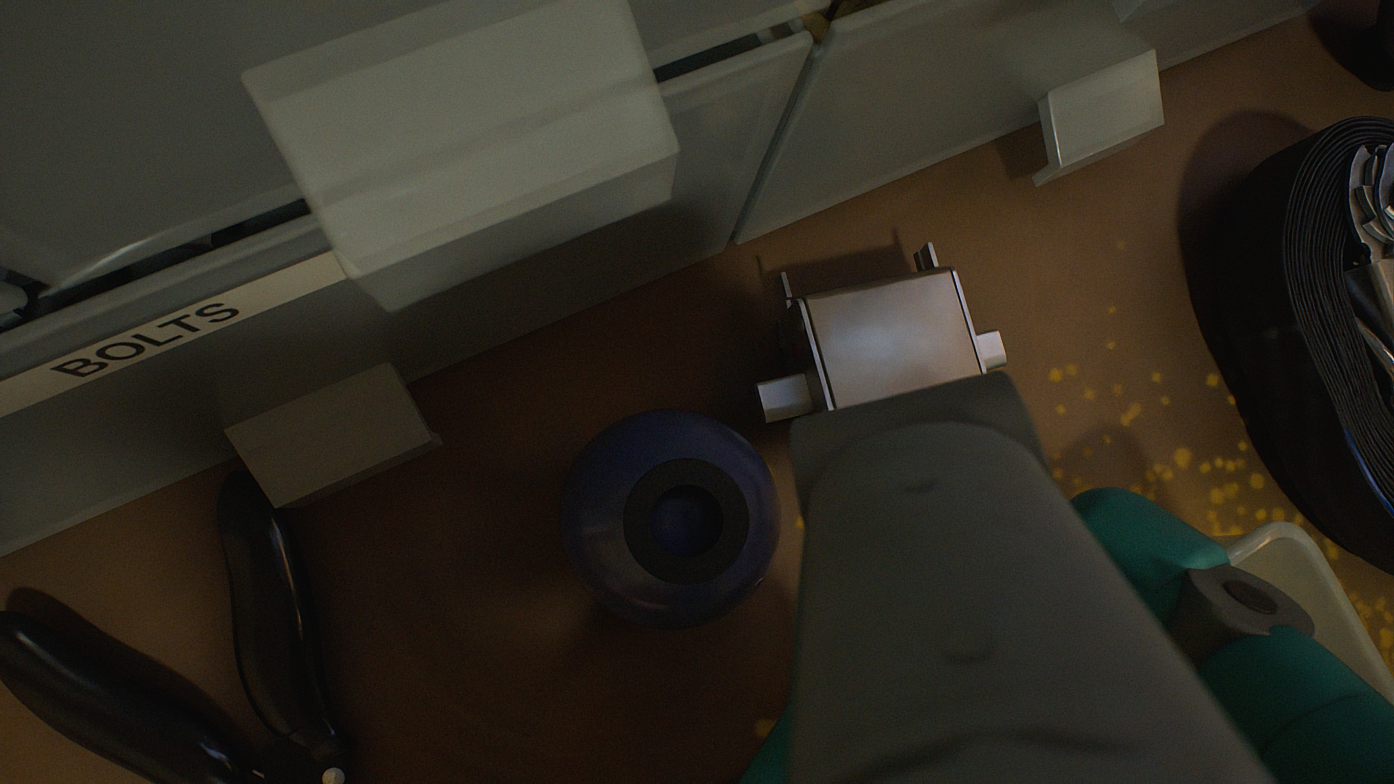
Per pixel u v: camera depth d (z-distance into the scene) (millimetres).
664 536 159
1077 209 250
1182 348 248
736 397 227
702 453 167
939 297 208
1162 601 121
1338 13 277
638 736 209
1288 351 220
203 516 204
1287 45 272
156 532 201
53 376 113
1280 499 244
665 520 160
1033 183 250
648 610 167
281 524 195
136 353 119
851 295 205
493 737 205
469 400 217
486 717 205
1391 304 217
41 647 183
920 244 241
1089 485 237
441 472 213
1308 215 219
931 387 70
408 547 209
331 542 207
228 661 199
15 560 196
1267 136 264
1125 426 241
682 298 229
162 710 186
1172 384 245
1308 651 105
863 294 205
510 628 209
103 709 181
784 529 223
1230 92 265
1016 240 246
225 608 201
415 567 209
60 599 196
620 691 210
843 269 237
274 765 189
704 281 231
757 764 108
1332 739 95
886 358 203
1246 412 247
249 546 191
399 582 207
